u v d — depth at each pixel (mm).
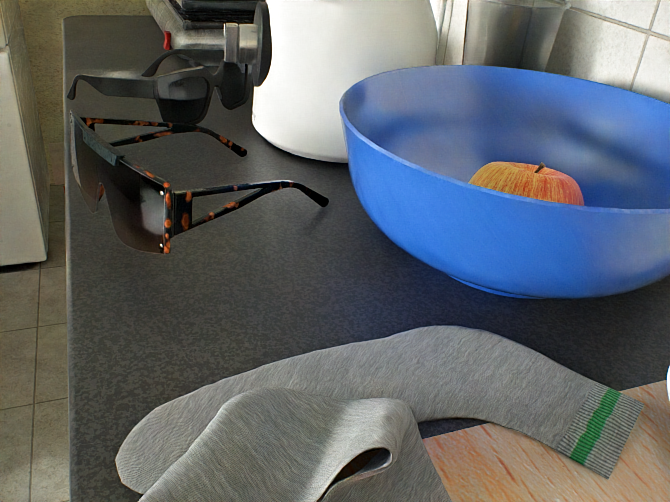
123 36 883
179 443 277
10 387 1550
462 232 325
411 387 318
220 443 262
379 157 339
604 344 363
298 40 505
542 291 338
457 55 754
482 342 352
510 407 310
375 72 508
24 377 1583
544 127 508
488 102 510
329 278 401
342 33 494
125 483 258
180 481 247
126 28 924
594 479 278
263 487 257
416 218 340
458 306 385
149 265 398
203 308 364
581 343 362
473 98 508
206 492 247
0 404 1501
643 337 372
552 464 284
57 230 2197
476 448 289
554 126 505
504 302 392
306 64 509
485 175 370
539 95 503
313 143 536
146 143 565
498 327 370
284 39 512
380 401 293
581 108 493
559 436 296
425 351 343
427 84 493
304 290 387
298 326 357
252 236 438
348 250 432
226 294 378
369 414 275
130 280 383
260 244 430
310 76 512
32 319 1777
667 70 483
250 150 568
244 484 255
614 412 312
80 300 362
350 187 517
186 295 374
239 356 332
